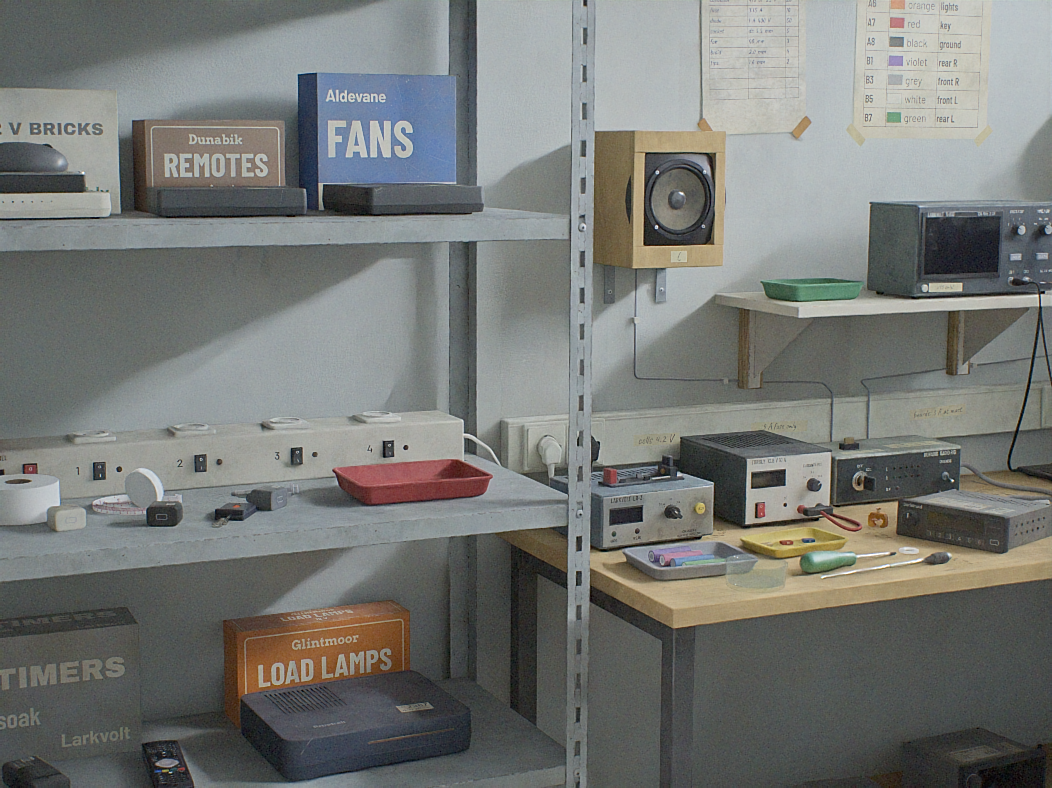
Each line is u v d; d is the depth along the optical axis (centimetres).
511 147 277.7
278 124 244.7
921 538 270.1
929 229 285.5
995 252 292.1
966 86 314.4
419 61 269.1
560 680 295.3
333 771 238.4
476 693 274.7
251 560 268.6
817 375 309.3
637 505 261.6
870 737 325.8
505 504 238.0
